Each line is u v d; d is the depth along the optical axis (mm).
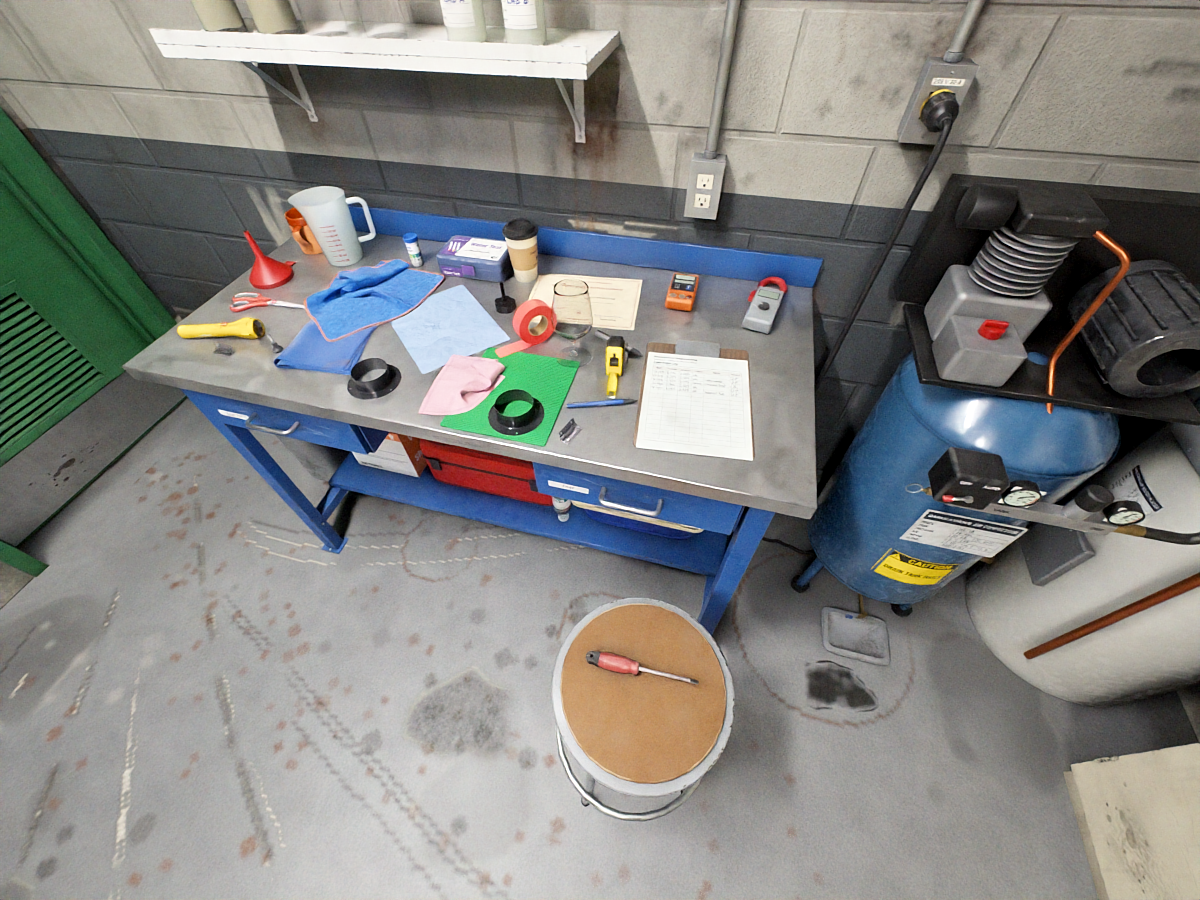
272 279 1271
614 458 894
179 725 1446
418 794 1327
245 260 1711
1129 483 1117
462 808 1305
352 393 1017
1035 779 1317
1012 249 852
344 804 1316
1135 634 1152
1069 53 819
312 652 1572
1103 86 838
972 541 1102
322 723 1441
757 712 1434
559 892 1195
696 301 1200
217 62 1212
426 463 1780
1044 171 945
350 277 1209
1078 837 1239
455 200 1323
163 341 1146
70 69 1334
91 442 1987
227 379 1056
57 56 1315
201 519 1903
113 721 1457
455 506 1669
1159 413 858
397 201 1373
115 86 1336
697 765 847
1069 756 1349
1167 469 1034
